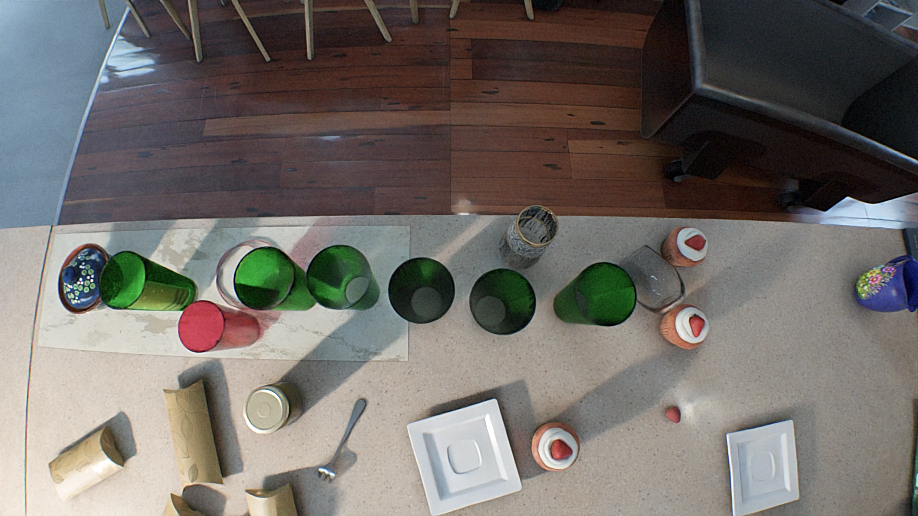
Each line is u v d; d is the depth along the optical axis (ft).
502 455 1.857
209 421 1.843
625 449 1.920
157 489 1.796
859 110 4.981
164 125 5.534
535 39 6.028
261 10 6.081
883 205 5.609
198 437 1.792
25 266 2.040
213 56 5.844
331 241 2.123
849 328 2.093
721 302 2.109
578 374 2.003
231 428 1.890
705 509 1.851
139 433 1.858
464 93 5.744
